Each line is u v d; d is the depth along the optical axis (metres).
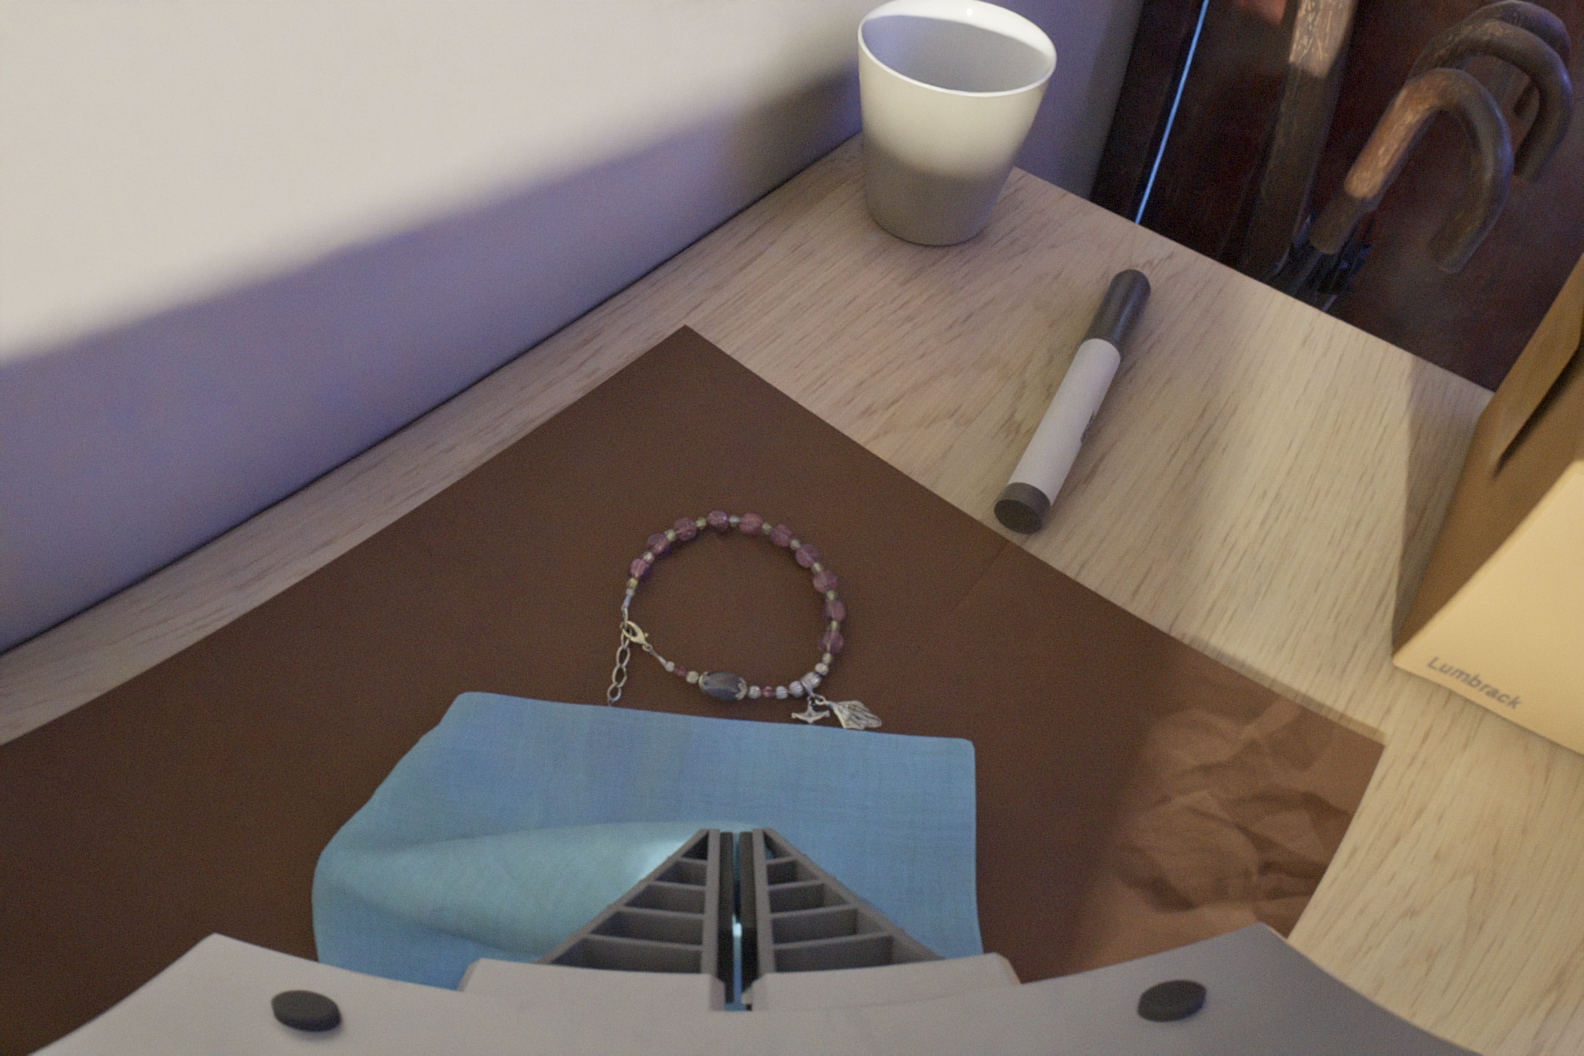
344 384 0.290
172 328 0.234
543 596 0.258
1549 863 0.122
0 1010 0.085
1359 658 0.222
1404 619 0.231
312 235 0.262
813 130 0.459
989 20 0.421
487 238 0.318
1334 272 0.555
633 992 0.063
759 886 0.094
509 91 0.302
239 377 0.257
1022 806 0.198
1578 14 0.626
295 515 0.275
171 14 0.208
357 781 0.198
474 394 0.330
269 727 0.208
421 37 0.269
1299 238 0.624
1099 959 0.152
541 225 0.337
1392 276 0.819
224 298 0.245
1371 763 0.187
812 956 0.076
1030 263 0.401
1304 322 0.361
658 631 0.250
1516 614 0.180
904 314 0.374
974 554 0.274
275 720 0.210
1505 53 0.437
